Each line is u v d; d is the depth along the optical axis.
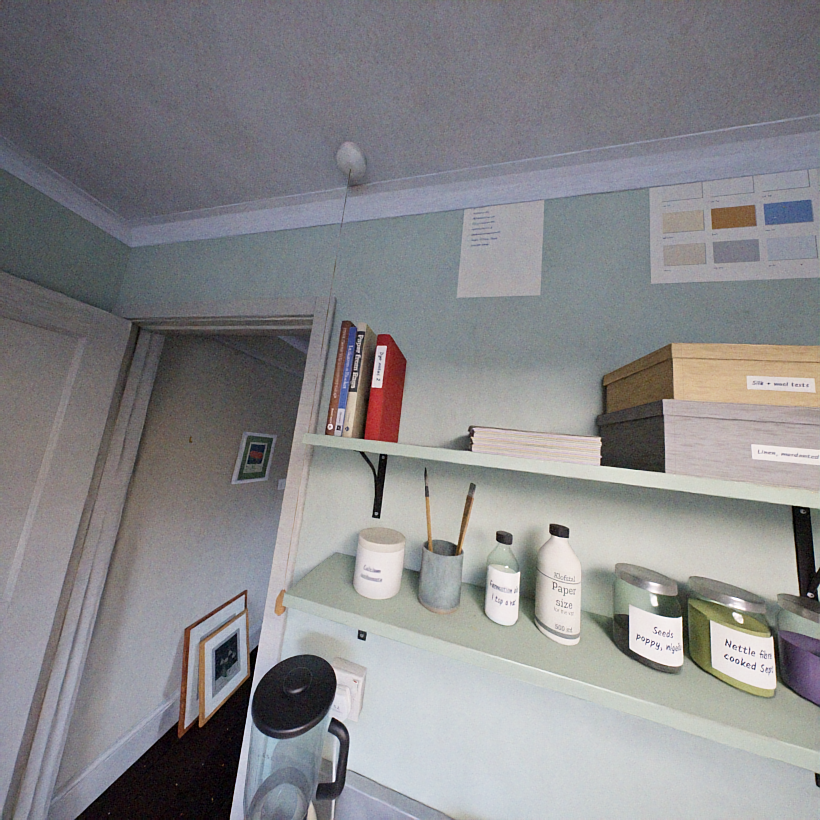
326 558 0.662
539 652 0.393
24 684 0.791
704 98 0.501
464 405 0.640
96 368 0.890
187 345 1.292
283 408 2.004
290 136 0.645
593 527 0.538
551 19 0.431
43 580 0.812
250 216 0.886
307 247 0.837
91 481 0.931
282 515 0.690
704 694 0.351
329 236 0.823
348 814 0.537
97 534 0.948
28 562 0.780
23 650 0.784
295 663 0.516
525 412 0.604
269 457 1.866
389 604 0.468
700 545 0.493
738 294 0.542
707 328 0.545
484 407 0.628
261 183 0.778
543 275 0.644
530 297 0.643
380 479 0.656
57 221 0.865
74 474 0.859
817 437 0.333
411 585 0.539
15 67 0.571
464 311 0.678
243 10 0.458
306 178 0.748
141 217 0.967
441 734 0.544
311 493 0.700
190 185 0.812
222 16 0.467
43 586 0.813
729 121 0.530
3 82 0.601
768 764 0.430
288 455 2.105
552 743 0.499
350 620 0.432
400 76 0.518
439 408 0.653
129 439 1.027
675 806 0.447
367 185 0.743
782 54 0.440
